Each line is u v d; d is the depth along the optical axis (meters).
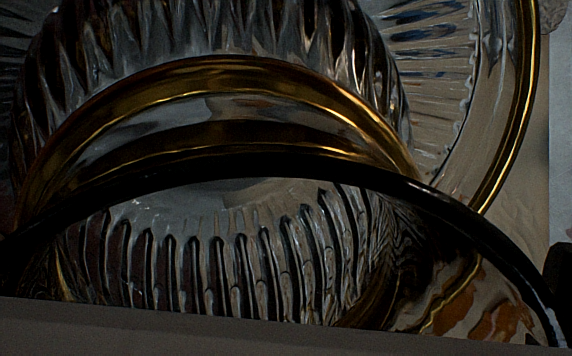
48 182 0.115
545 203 0.562
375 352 0.062
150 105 0.112
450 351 0.064
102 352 0.059
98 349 0.059
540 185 0.556
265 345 0.061
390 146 0.119
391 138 0.120
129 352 0.059
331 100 0.116
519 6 0.166
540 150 0.545
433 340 0.066
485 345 0.066
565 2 0.480
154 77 0.114
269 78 0.114
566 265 0.111
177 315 0.066
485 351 0.065
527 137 0.541
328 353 0.061
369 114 0.118
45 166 0.116
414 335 0.067
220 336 0.062
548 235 0.573
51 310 0.064
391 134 0.120
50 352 0.058
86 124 0.114
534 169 0.551
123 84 0.115
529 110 0.175
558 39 0.513
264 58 0.117
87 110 0.115
